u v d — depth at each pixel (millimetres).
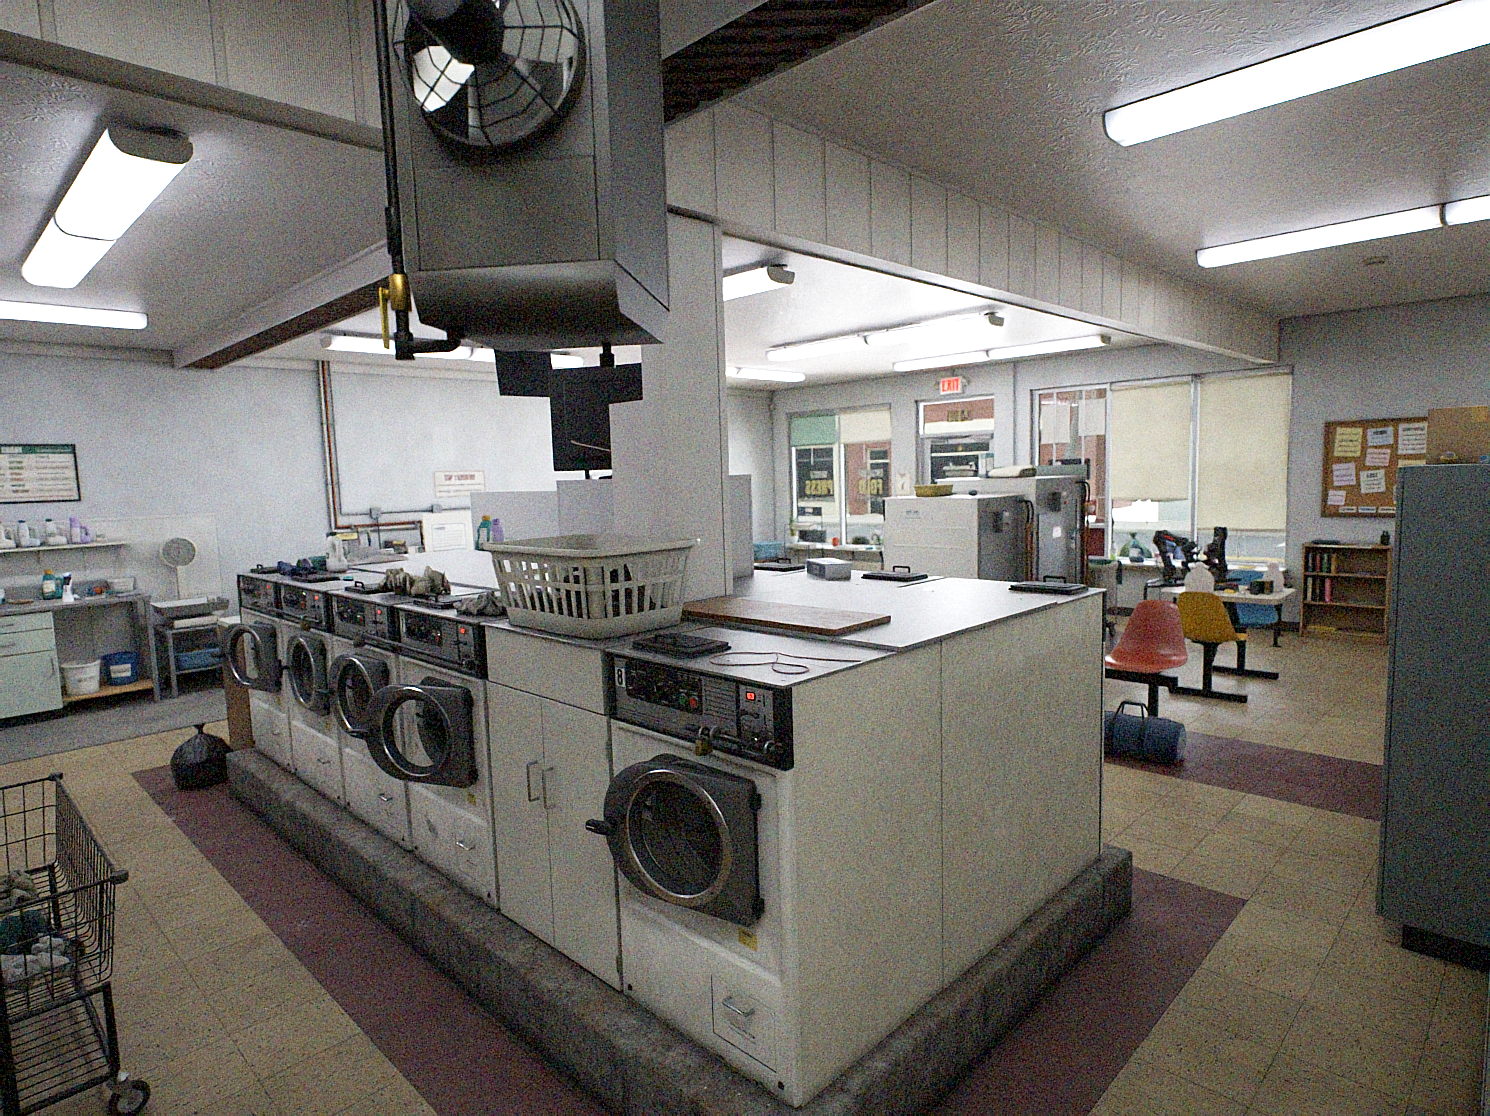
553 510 6302
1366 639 7822
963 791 2484
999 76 2904
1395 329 7659
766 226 3157
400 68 1193
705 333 3058
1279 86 2860
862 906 2160
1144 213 4578
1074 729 3029
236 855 4076
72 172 3267
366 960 3143
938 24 2549
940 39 2639
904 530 7247
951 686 2406
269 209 3776
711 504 3123
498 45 1157
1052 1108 2318
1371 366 7806
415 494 9142
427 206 1281
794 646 2310
